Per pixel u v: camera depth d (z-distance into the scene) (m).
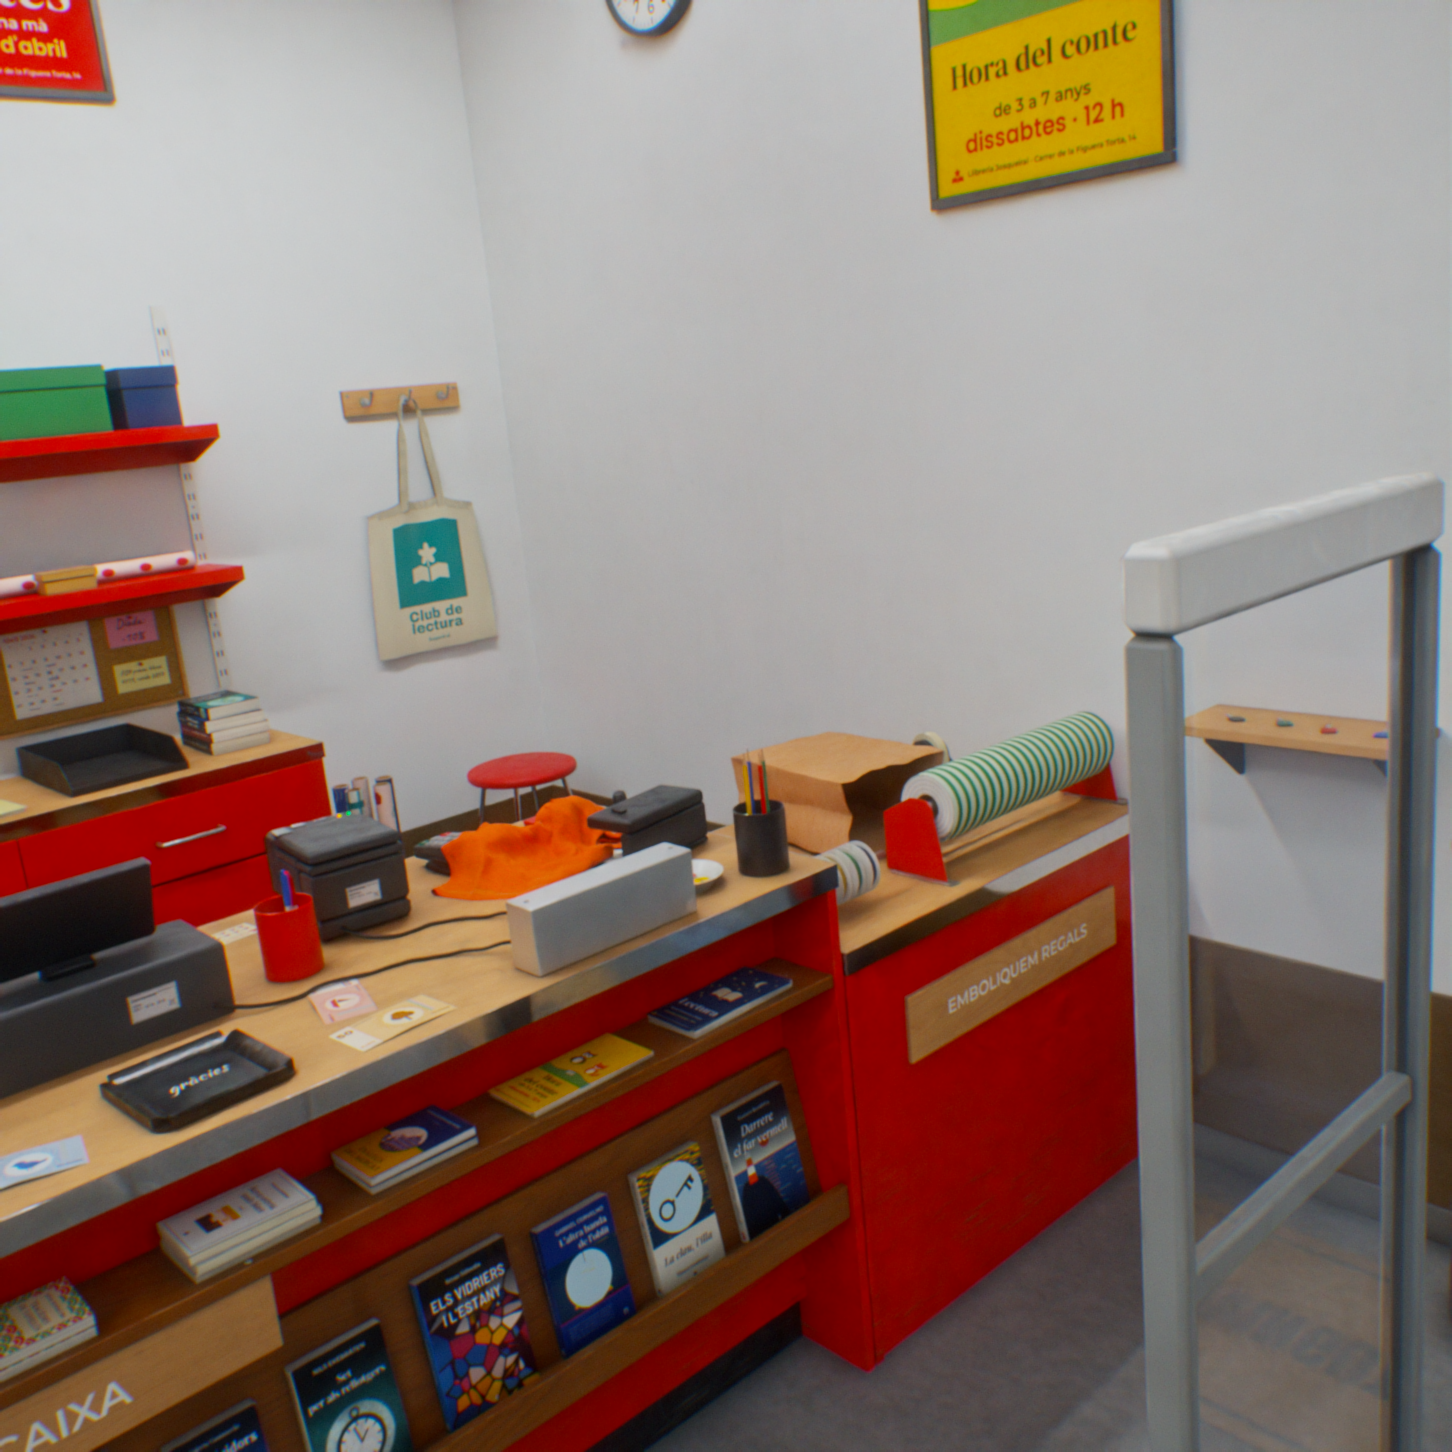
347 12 3.662
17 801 3.055
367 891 2.049
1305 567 0.830
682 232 3.402
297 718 3.780
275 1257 1.590
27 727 3.311
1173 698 0.751
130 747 3.450
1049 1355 2.353
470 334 4.011
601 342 3.720
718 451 3.484
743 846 2.124
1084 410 2.705
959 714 3.107
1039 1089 2.627
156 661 3.498
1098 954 2.716
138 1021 1.737
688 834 2.270
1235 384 2.473
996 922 2.476
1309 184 2.304
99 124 3.285
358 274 3.761
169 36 3.370
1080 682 2.853
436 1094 1.869
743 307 3.309
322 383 3.725
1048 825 2.695
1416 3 2.129
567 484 3.971
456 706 4.112
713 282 3.364
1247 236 2.398
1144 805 0.774
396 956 1.955
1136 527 2.680
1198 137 2.421
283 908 1.954
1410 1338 1.108
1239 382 2.466
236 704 3.333
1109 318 2.622
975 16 2.671
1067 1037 2.673
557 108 3.637
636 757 4.025
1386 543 0.902
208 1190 1.666
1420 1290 1.098
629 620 3.904
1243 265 2.414
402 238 3.836
